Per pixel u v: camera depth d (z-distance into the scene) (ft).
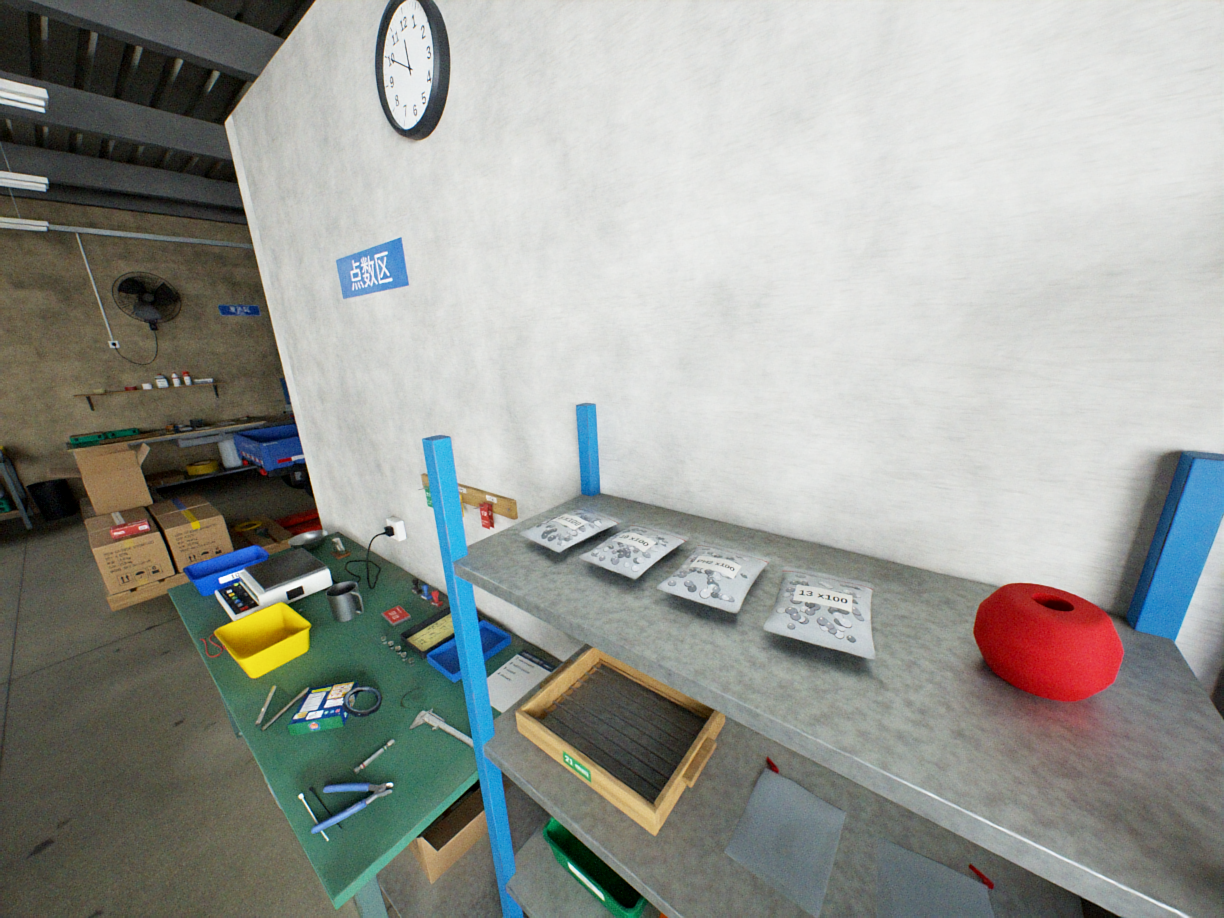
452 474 2.436
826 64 1.986
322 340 6.247
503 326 3.785
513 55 3.031
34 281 16.454
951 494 2.098
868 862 2.172
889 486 2.255
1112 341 1.658
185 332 19.960
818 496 2.490
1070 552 1.881
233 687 4.291
